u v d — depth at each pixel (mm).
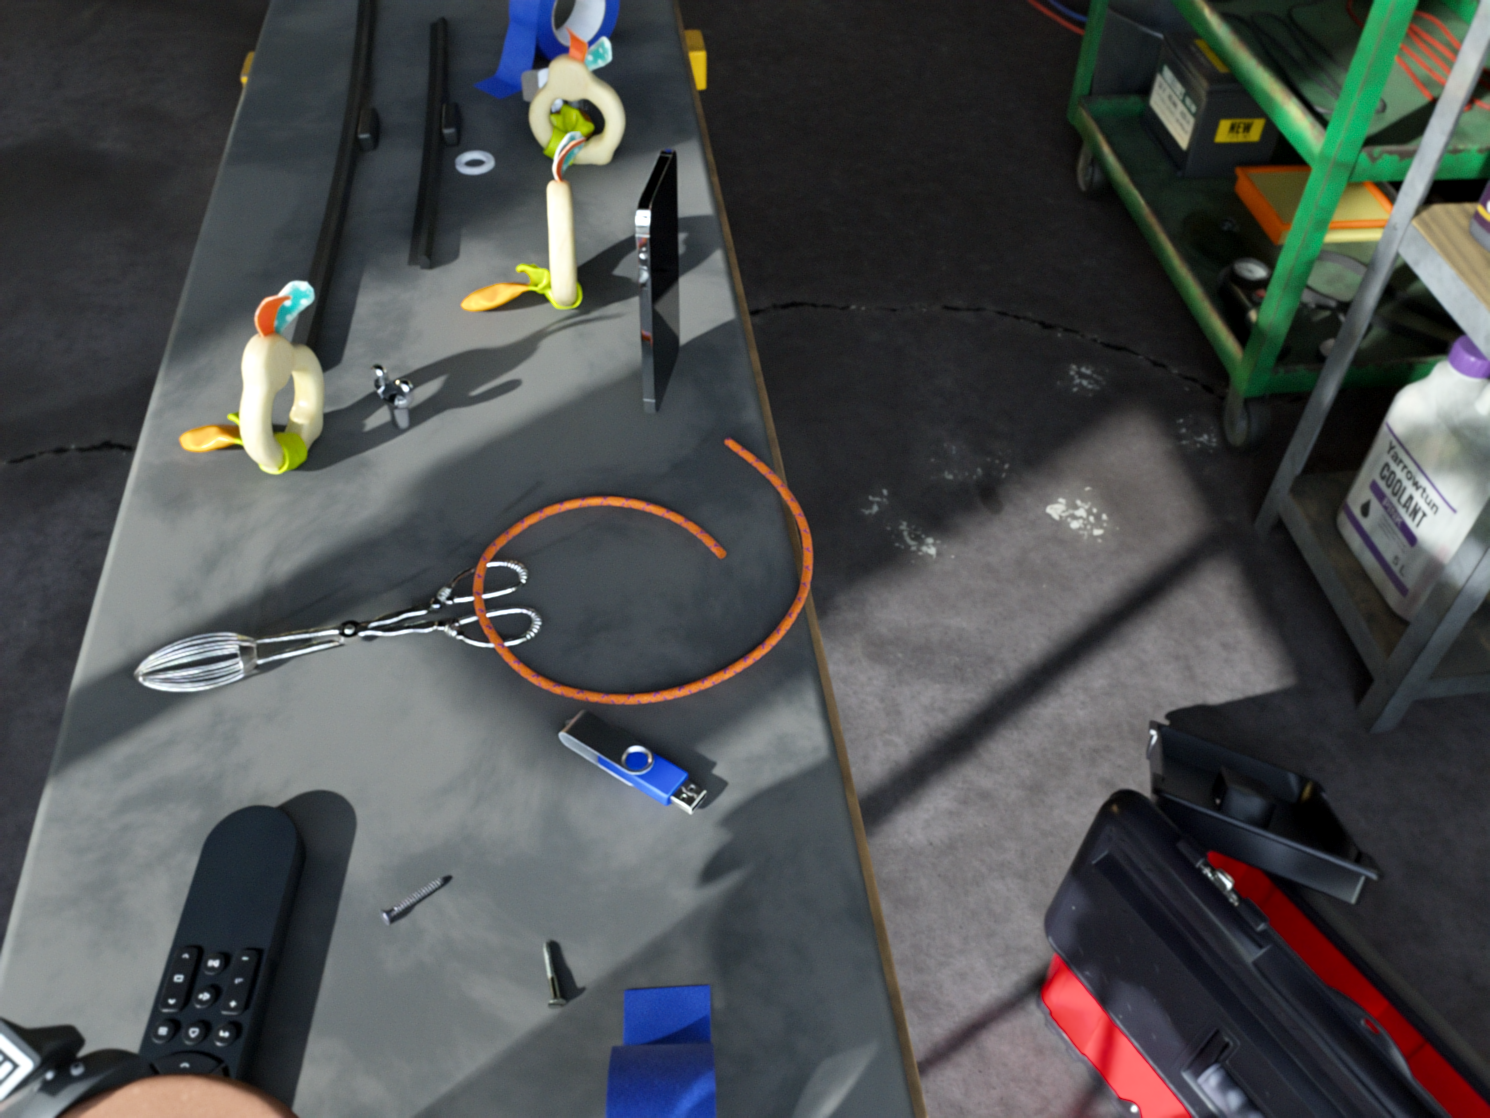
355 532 702
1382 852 1424
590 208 929
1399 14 1364
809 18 2854
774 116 2539
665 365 773
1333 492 1683
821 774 601
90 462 1816
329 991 522
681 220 921
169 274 2134
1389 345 1856
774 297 2119
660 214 693
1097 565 1719
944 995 1302
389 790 590
